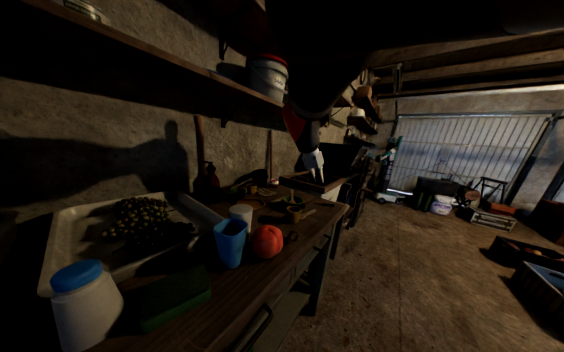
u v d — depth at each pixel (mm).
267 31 694
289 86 350
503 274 1484
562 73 2456
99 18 340
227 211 590
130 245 322
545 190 2872
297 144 595
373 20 106
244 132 923
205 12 625
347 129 2495
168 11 538
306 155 614
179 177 695
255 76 726
